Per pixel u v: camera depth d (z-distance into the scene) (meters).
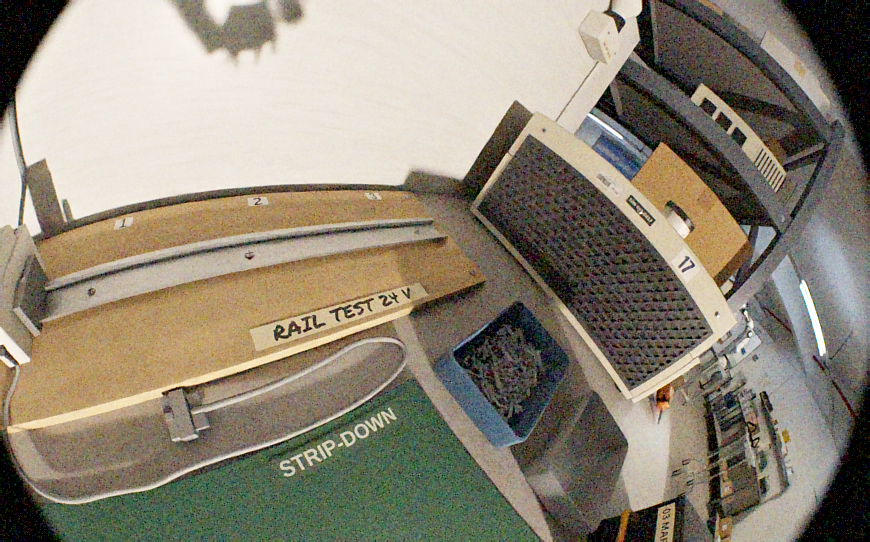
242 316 0.142
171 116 0.114
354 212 0.269
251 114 0.168
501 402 0.192
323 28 0.141
